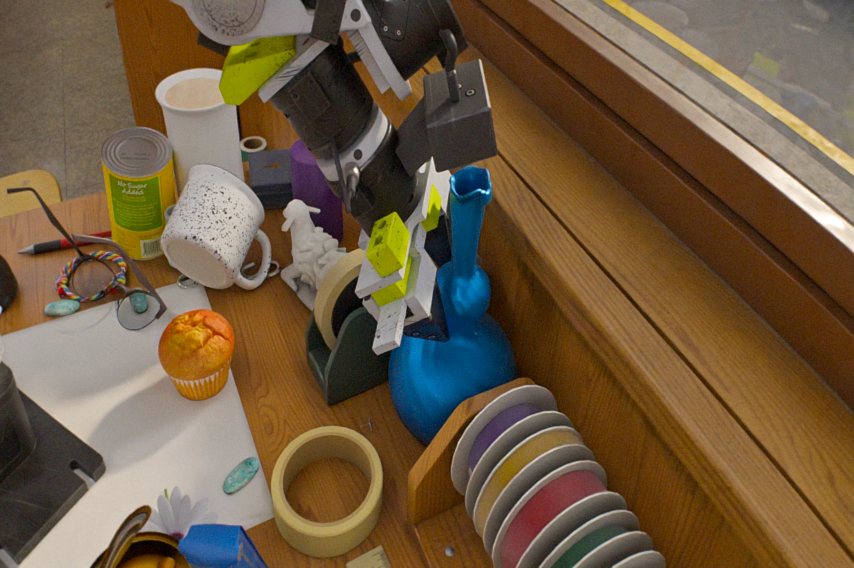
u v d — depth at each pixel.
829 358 0.440
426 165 0.545
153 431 0.607
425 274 0.491
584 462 0.456
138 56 1.887
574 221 0.564
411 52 0.434
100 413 0.617
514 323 0.677
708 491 0.405
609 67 0.604
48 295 0.723
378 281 0.465
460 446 0.495
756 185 0.481
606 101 0.616
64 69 3.173
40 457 0.565
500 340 0.584
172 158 0.745
